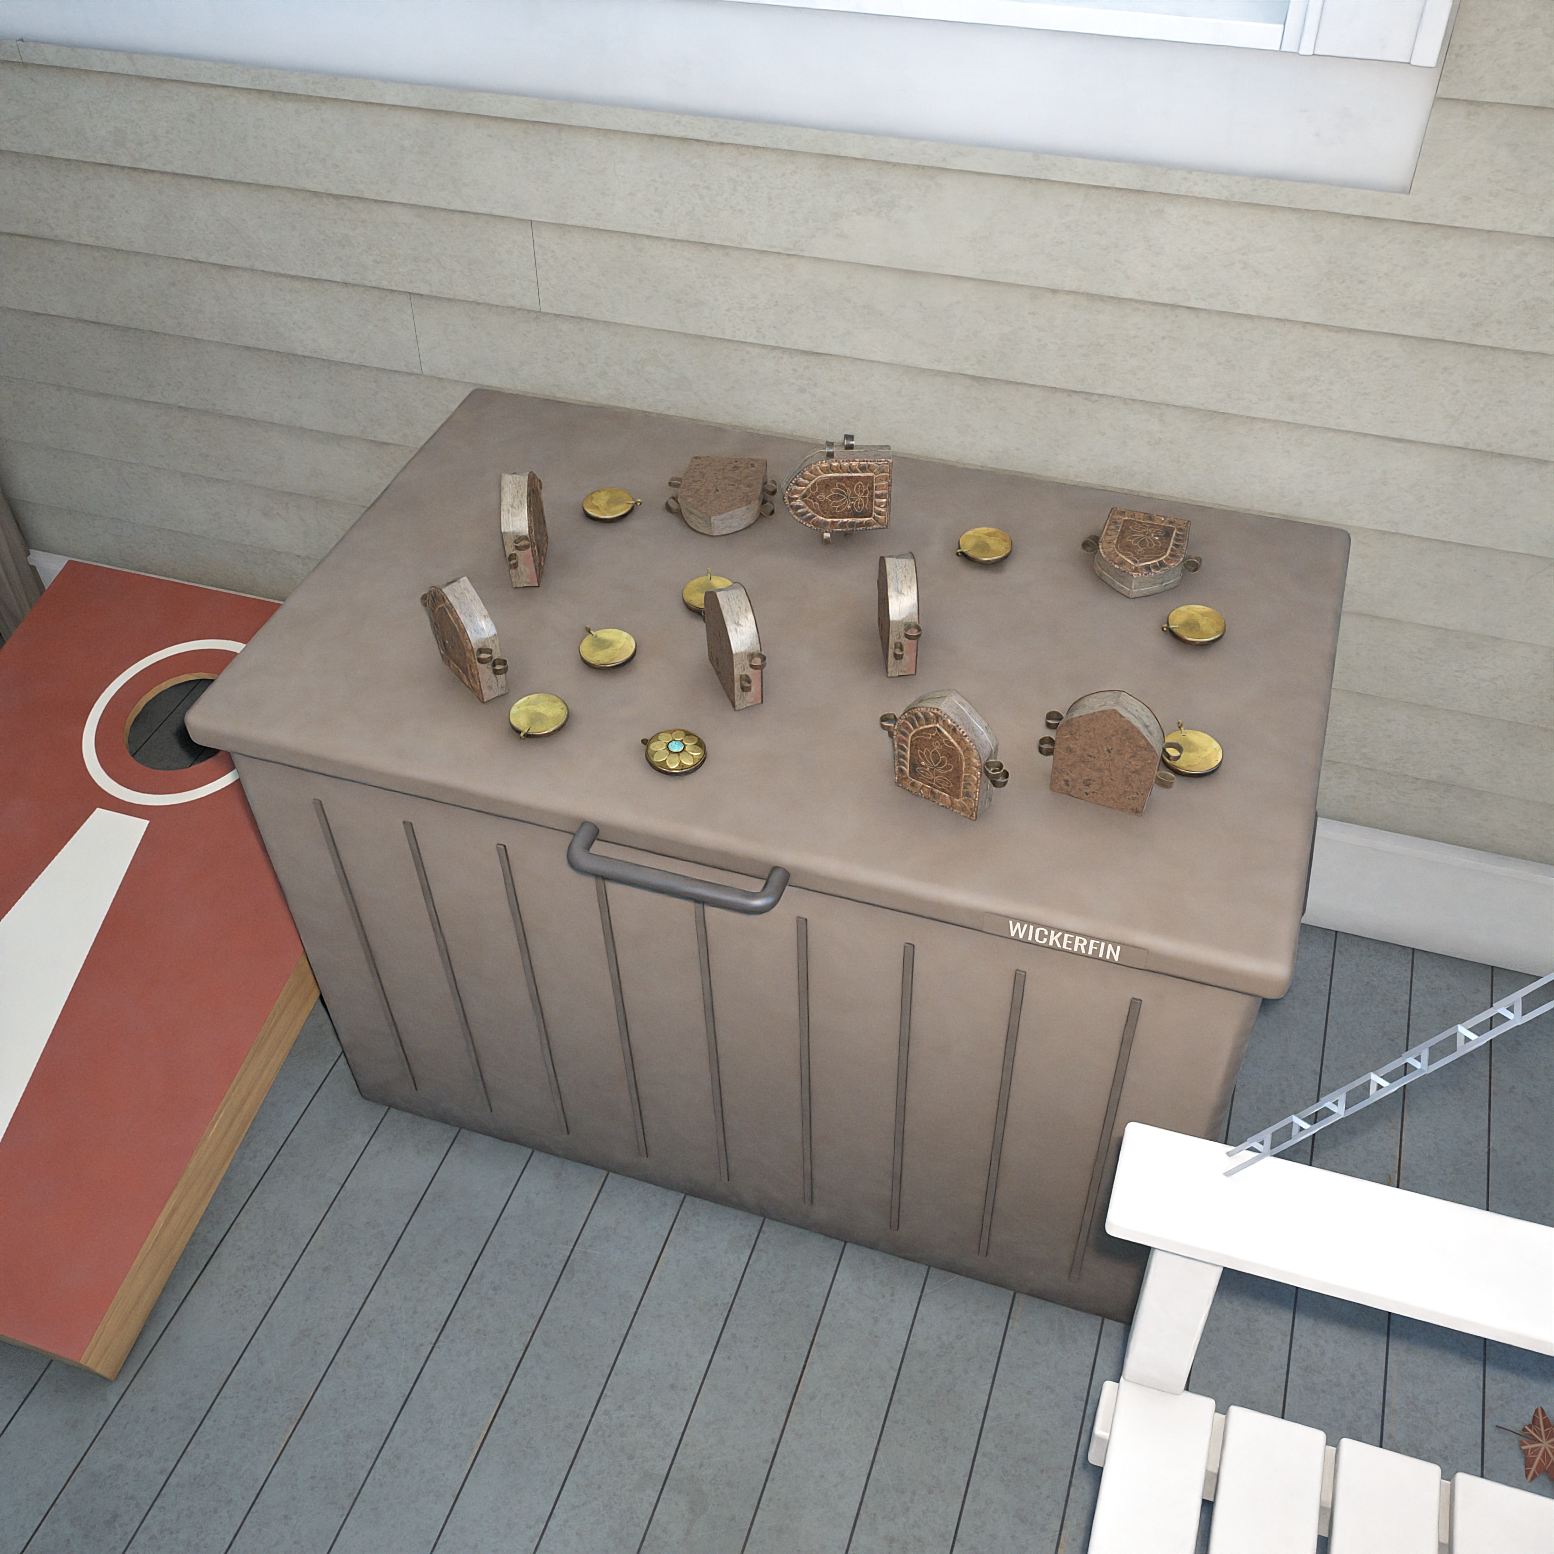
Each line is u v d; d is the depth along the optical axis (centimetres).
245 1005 166.7
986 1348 152.6
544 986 145.9
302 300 175.9
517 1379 151.7
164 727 220.3
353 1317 156.7
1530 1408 146.9
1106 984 119.3
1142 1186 88.5
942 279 148.8
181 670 194.8
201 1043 164.6
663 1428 147.9
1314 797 122.0
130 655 197.0
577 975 142.8
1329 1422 146.5
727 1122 152.0
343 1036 165.9
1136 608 138.4
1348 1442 99.6
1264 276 138.1
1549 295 131.4
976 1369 151.1
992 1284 156.9
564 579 143.8
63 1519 143.5
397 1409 149.9
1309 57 125.7
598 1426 148.2
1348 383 142.3
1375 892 181.8
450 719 130.6
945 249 146.0
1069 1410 148.0
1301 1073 174.0
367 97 154.9
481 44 148.3
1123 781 118.7
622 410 172.0
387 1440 147.8
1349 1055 175.5
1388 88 125.3
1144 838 118.8
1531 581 150.1
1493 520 146.7
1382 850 177.1
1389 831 176.3
